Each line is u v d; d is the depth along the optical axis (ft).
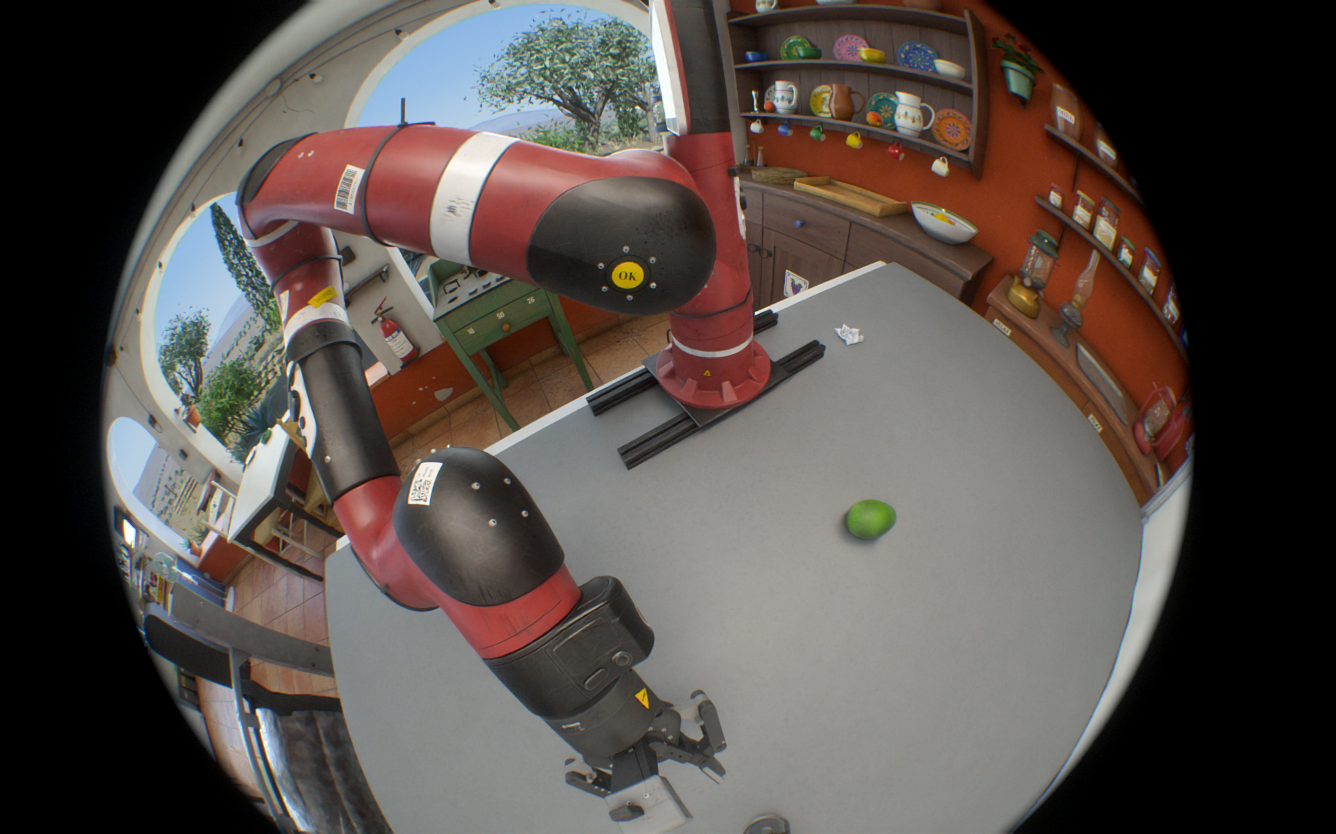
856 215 3.050
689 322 1.474
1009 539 0.986
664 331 6.635
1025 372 1.552
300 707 0.968
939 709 0.662
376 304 4.071
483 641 0.464
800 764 0.729
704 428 1.803
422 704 1.019
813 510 1.408
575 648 0.508
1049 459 1.105
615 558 1.441
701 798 0.710
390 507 0.761
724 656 1.100
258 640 1.024
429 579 0.484
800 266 4.558
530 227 0.552
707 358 1.595
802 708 0.891
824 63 2.089
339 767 0.822
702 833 0.583
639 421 1.908
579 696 0.471
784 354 2.056
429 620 1.321
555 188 0.522
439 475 0.520
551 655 0.481
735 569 1.320
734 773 0.767
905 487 1.356
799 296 2.467
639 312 0.801
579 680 0.484
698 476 1.631
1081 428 1.072
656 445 1.682
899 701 0.771
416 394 5.597
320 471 0.641
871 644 0.976
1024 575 0.832
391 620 1.320
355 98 1.595
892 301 2.280
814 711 0.869
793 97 3.068
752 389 1.719
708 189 0.999
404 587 0.565
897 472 1.415
